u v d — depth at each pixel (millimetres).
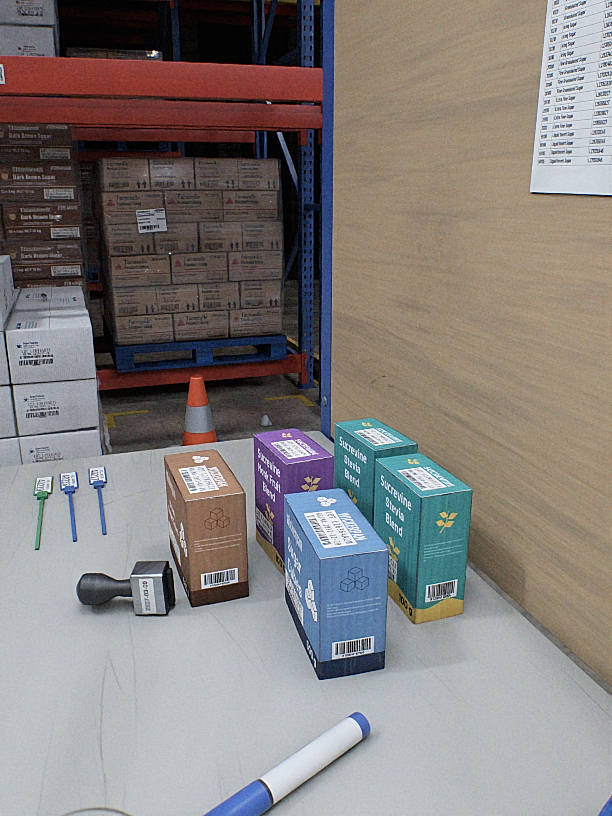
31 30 3330
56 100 3209
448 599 595
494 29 563
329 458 640
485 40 577
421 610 589
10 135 3442
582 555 527
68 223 3648
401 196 748
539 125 522
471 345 647
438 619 597
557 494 549
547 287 535
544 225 531
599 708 492
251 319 4130
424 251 713
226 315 4073
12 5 3261
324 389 1041
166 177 3738
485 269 612
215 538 604
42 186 3558
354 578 503
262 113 3501
